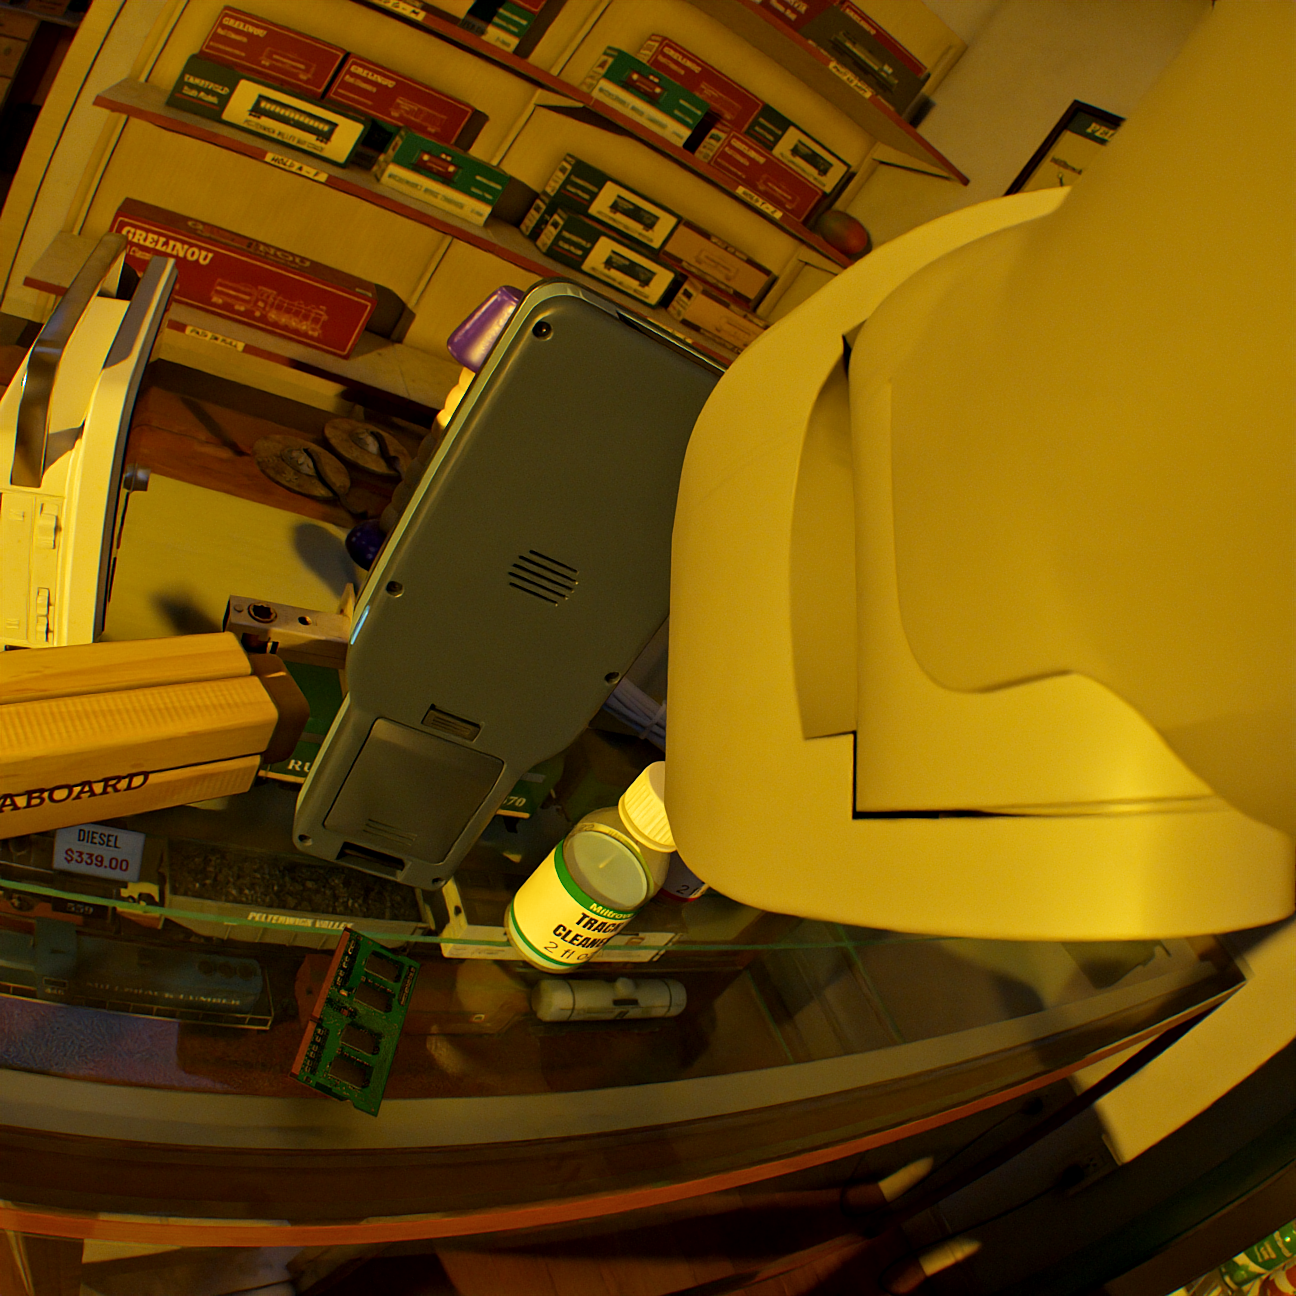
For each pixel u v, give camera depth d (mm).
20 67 2461
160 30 1337
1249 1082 1096
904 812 118
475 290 2083
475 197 1709
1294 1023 1069
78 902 596
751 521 126
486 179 1690
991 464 66
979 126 1938
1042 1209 1302
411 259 1965
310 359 1729
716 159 1827
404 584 258
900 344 90
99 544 254
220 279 1589
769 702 117
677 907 969
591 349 227
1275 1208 587
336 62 1487
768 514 122
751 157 1849
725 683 128
